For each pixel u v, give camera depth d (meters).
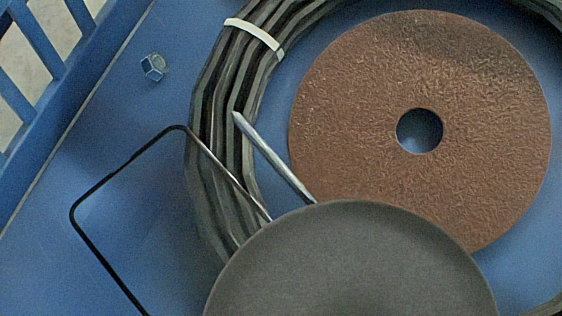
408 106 0.384
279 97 0.402
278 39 0.387
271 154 0.351
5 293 0.376
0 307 0.373
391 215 0.344
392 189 0.375
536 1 0.388
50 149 0.399
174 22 0.422
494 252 0.367
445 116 0.379
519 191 0.363
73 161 0.398
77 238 0.383
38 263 0.380
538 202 0.373
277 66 0.396
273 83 0.405
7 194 0.378
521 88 0.376
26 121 0.368
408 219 0.343
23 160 0.379
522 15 0.409
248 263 0.341
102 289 0.373
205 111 0.386
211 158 0.360
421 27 0.393
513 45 0.404
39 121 0.377
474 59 0.384
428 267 0.335
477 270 0.333
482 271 0.364
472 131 0.375
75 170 0.396
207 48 0.415
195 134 0.372
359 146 0.383
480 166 0.370
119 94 0.409
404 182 0.374
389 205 0.345
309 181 0.383
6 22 0.463
